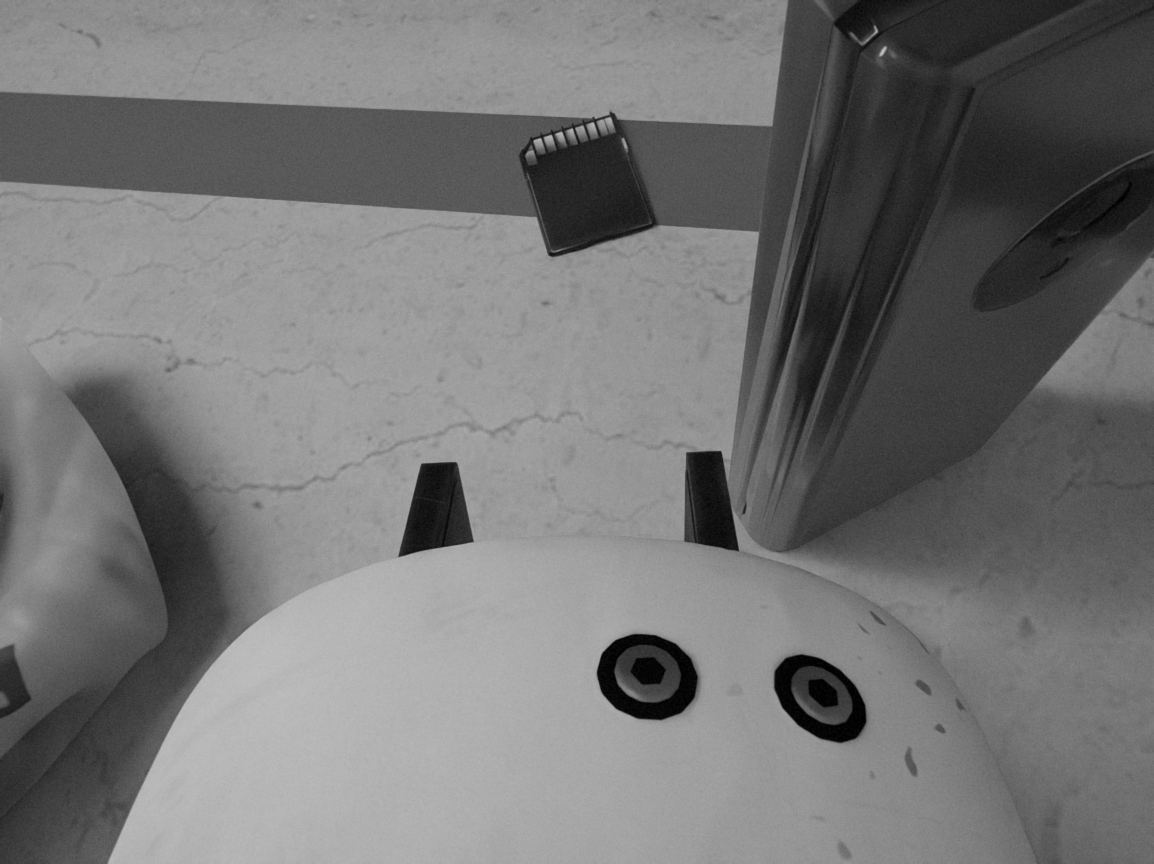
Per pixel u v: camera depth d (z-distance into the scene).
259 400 0.181
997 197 0.064
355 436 0.175
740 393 0.115
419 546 0.090
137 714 0.159
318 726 0.058
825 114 0.059
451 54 0.211
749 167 0.187
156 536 0.172
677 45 0.203
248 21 0.224
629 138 0.194
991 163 0.059
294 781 0.055
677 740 0.054
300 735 0.058
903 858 0.052
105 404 0.185
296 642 0.067
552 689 0.057
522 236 0.188
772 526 0.142
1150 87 0.060
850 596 0.072
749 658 0.060
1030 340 0.105
